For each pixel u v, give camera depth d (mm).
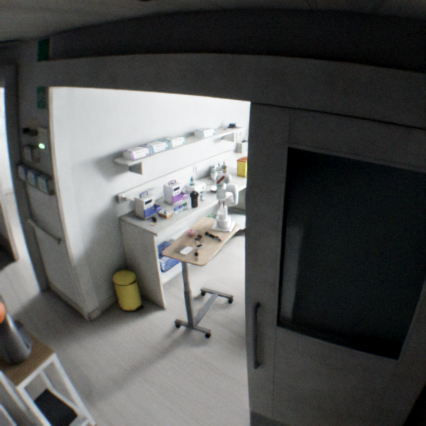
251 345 1708
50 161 2232
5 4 666
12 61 2309
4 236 3187
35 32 1594
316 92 1226
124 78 1545
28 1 717
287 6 1246
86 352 2334
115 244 3053
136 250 3074
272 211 1431
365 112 1183
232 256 4329
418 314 1317
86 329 2602
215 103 4251
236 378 2489
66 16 1182
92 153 2634
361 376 1509
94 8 1091
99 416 1758
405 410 1482
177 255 2686
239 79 1319
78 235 2557
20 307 2528
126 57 1510
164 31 1569
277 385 1741
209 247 2878
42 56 2049
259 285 1563
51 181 2286
